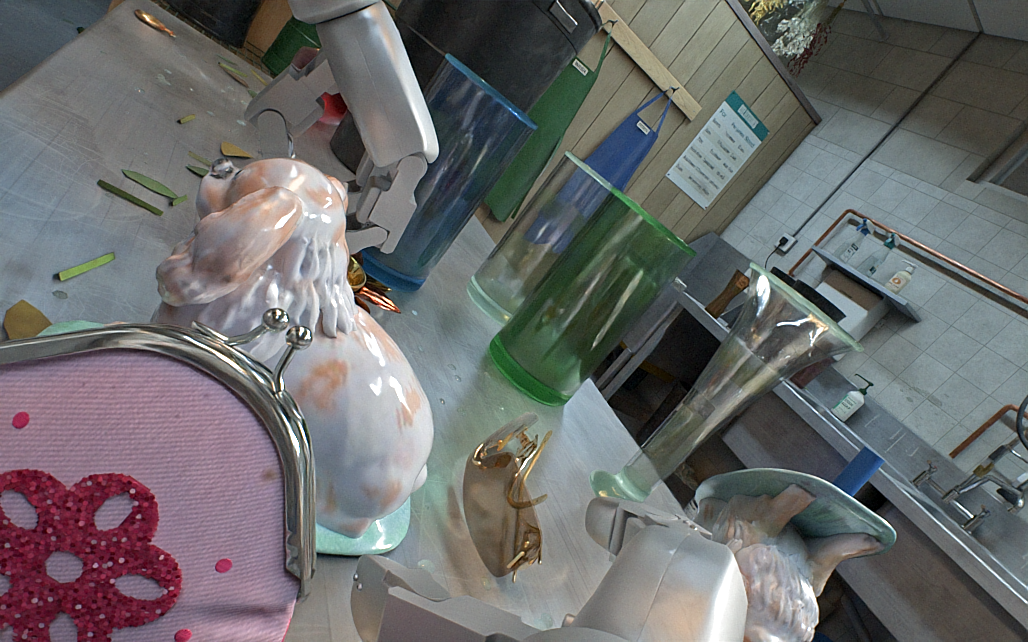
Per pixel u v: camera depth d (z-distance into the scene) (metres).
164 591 0.119
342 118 0.821
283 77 0.311
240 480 0.123
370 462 0.251
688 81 2.925
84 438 0.116
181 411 0.120
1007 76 2.715
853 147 3.155
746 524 0.403
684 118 3.035
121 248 0.335
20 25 2.631
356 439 0.245
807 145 3.367
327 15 0.288
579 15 0.741
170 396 0.120
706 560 0.166
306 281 0.217
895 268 2.751
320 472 0.248
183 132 0.528
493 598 0.301
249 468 0.124
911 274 2.582
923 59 3.052
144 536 0.117
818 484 0.364
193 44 0.795
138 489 0.116
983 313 2.425
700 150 3.179
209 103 0.640
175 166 0.463
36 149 0.359
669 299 2.904
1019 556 2.062
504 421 0.477
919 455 2.392
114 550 0.116
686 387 2.957
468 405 0.458
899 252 2.765
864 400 2.623
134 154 0.435
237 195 0.207
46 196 0.328
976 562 1.655
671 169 3.180
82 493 0.115
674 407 2.789
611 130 2.922
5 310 0.249
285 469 0.127
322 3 0.282
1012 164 2.661
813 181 3.249
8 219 0.294
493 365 0.560
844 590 2.414
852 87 3.301
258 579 0.128
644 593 0.148
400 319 0.506
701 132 3.117
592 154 2.896
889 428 2.509
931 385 2.464
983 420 2.290
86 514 0.115
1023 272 2.378
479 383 0.506
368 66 0.298
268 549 0.128
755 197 3.497
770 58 3.014
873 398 2.609
